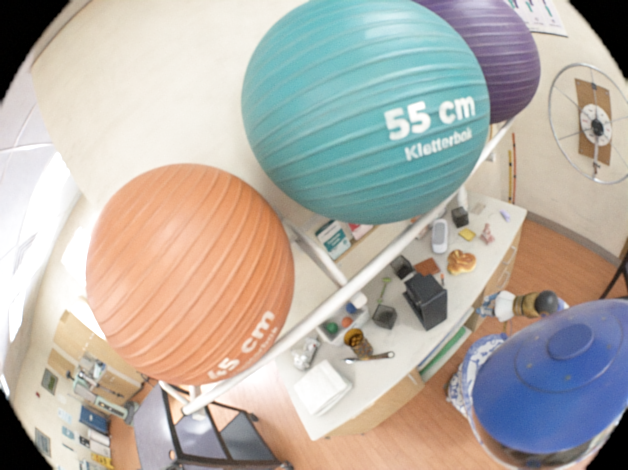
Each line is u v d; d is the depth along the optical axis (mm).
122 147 444
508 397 119
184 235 217
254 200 328
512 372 147
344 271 1064
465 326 1261
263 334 297
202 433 982
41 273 1318
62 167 840
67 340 1684
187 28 360
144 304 183
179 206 226
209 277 226
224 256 243
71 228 1678
